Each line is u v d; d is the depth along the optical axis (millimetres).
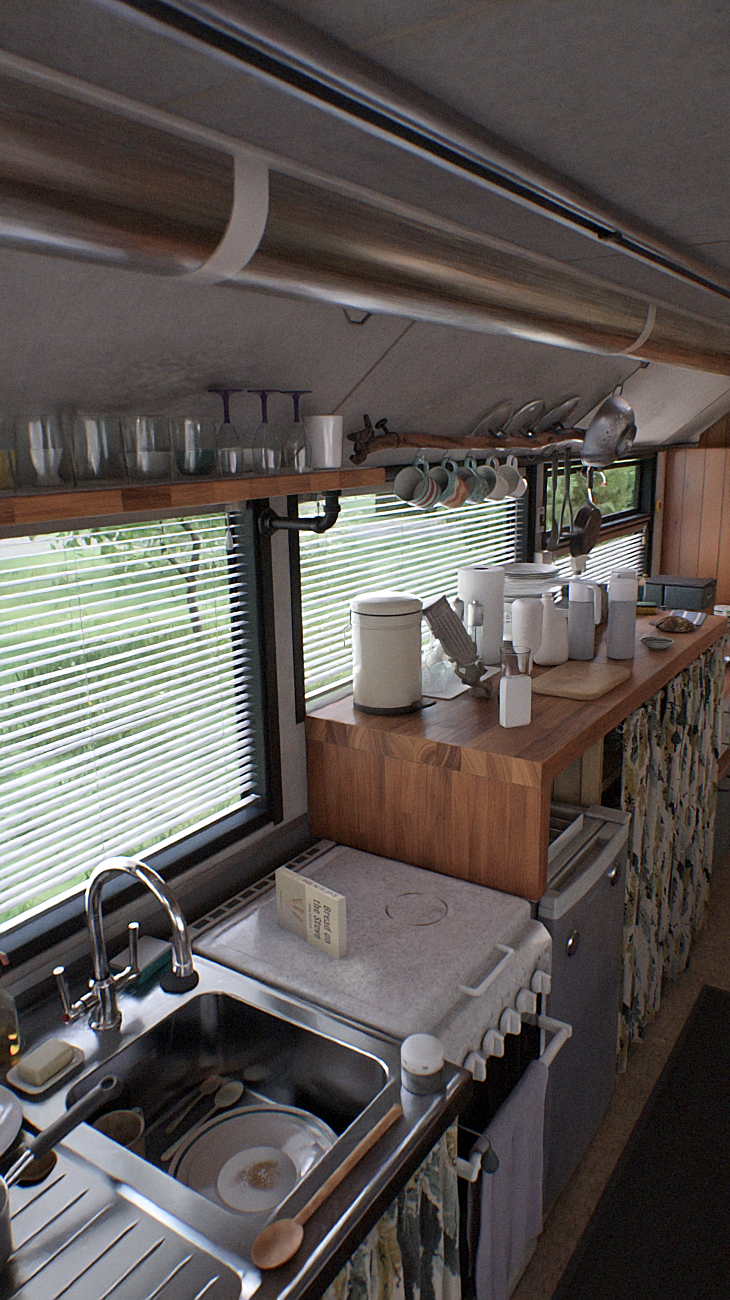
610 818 2194
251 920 1737
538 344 2088
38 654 1459
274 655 1932
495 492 2315
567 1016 1974
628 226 1180
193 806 1806
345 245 1044
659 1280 1939
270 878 1900
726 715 3508
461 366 1935
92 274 1046
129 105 735
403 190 1036
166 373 1311
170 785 1754
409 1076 1270
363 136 844
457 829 1878
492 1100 1645
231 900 1814
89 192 752
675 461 4209
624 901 2336
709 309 2154
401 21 608
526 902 1783
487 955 1629
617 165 953
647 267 1568
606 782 2339
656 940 2675
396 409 1936
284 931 1697
